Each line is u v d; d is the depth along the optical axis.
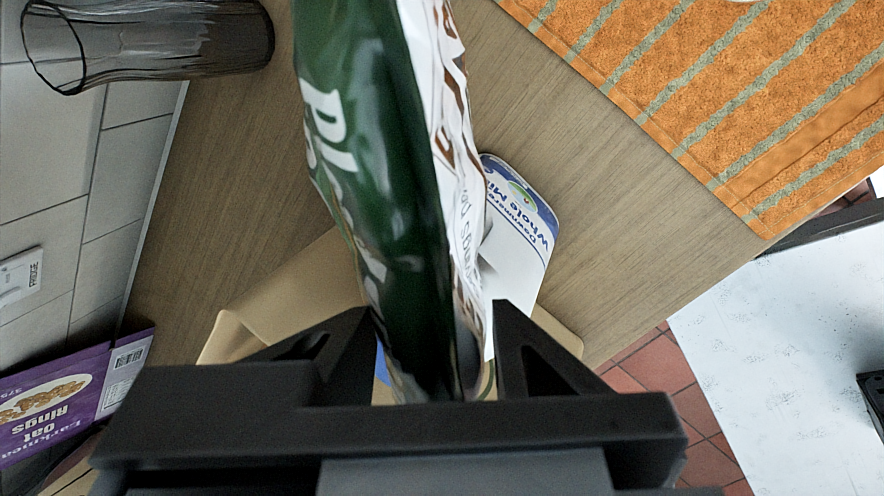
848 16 0.314
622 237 0.442
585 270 0.470
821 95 0.338
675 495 0.064
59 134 0.457
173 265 0.718
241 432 0.068
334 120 0.081
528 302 0.325
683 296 0.444
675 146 0.389
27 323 0.621
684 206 0.410
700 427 1.531
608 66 0.383
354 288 0.373
